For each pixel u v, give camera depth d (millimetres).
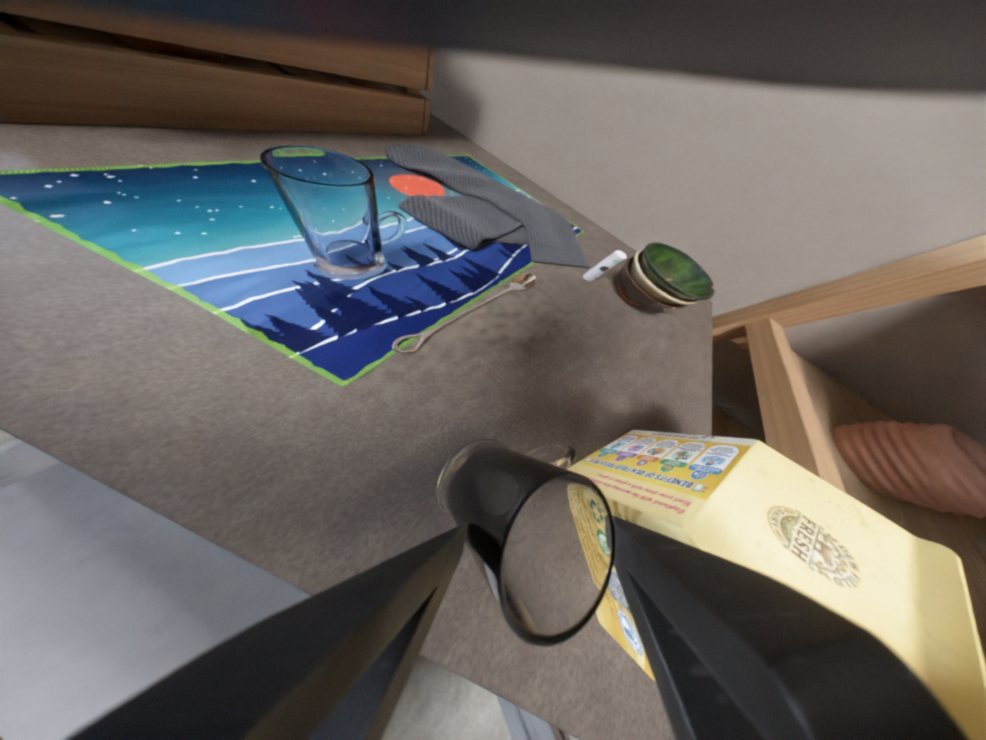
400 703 520
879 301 300
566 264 305
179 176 169
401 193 257
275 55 197
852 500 104
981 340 321
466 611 109
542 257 290
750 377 552
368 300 173
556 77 313
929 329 338
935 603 73
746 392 595
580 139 352
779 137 268
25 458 443
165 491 95
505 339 204
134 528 404
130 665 343
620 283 321
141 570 386
